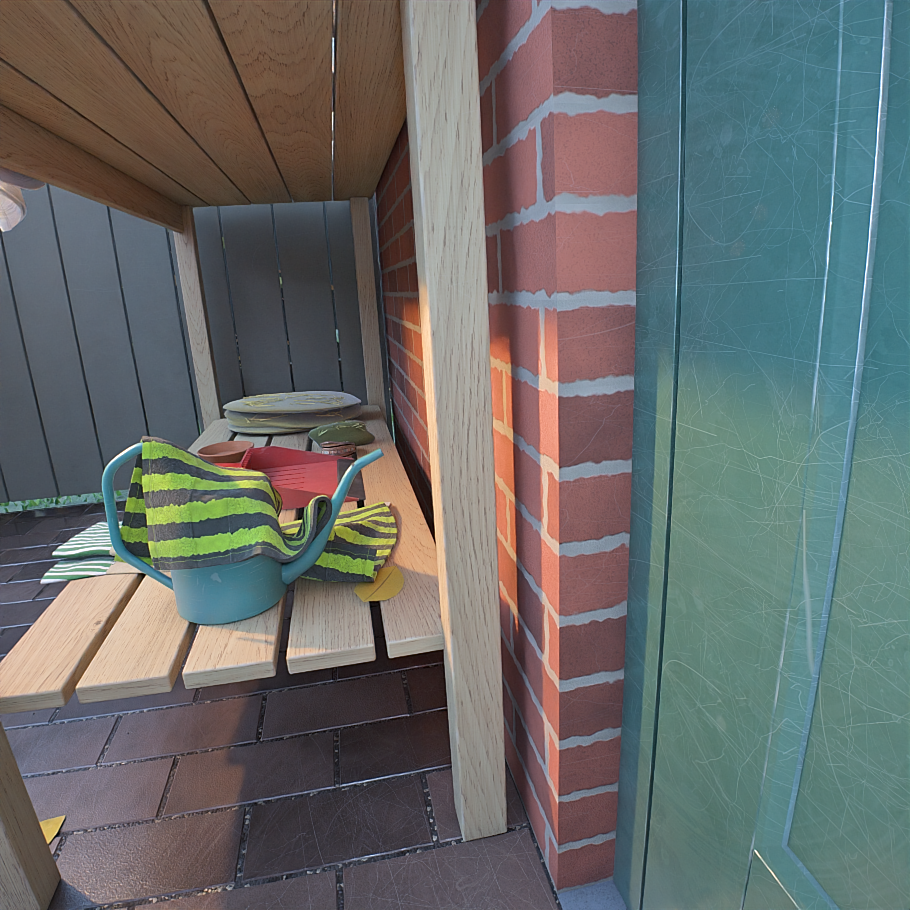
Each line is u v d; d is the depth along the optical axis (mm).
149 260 1623
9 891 518
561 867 541
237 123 839
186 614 623
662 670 428
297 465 1172
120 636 603
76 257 1581
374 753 744
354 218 1616
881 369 238
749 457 310
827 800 288
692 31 312
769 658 309
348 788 693
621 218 394
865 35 215
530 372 472
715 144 307
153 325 1669
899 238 222
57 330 1618
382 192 1475
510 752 692
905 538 234
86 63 576
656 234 374
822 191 242
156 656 566
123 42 538
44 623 633
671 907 444
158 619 634
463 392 485
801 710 297
